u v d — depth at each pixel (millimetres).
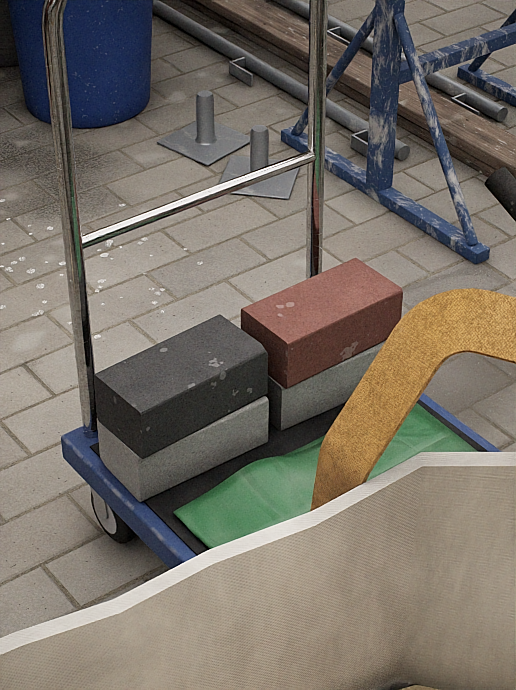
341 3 3592
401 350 936
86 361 1893
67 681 876
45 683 868
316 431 1981
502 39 2799
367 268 2025
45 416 2270
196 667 943
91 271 2604
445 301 928
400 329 938
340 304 1953
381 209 2783
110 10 2882
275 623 963
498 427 2254
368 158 2772
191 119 3083
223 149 2964
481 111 3105
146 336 2446
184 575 894
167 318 2487
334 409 2020
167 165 2922
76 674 877
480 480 952
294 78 3246
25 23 2922
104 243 2681
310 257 2081
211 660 951
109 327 2467
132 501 1870
